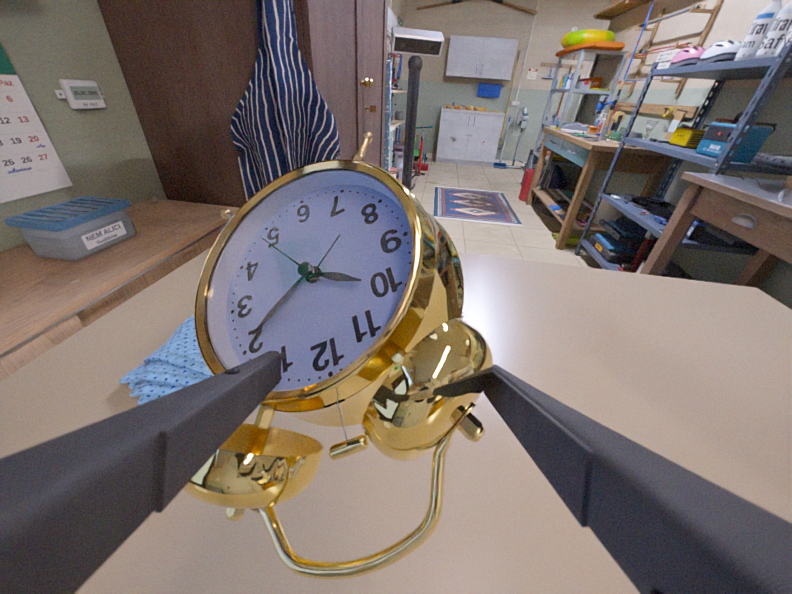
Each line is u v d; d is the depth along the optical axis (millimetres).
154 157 942
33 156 660
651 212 2039
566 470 57
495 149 5505
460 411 83
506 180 4918
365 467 325
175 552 258
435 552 269
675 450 364
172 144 913
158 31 766
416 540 82
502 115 5198
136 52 797
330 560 260
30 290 536
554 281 684
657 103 2550
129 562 251
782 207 1003
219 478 86
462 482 318
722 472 345
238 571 250
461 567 261
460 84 5465
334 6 868
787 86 1584
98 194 811
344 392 102
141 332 470
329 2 832
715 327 577
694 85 2188
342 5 926
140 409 54
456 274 134
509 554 271
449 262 131
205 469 87
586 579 260
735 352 520
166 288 569
